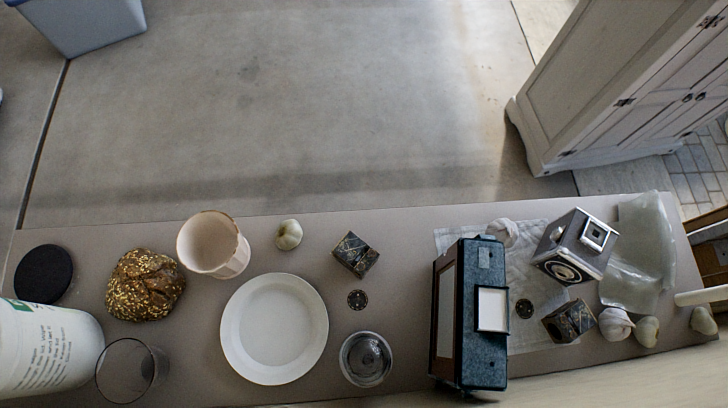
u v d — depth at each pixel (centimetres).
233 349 48.8
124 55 186.7
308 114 177.4
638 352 52.5
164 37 192.5
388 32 201.1
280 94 181.1
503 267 41.2
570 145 147.2
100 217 152.3
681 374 34.4
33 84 177.5
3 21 194.9
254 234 56.6
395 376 50.0
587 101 130.1
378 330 52.2
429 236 58.0
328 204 160.4
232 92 180.3
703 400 24.0
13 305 35.9
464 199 164.8
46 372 37.8
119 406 46.2
